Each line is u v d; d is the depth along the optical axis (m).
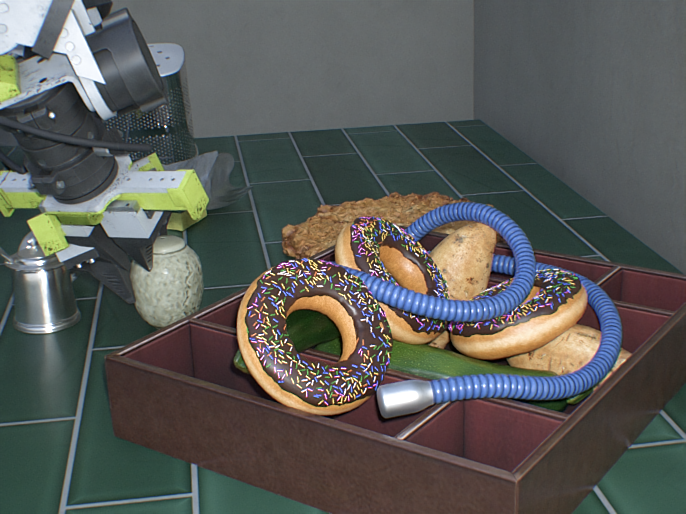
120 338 0.935
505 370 0.752
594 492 0.676
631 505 0.660
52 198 0.832
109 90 0.761
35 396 0.832
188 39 1.778
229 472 0.706
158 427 0.735
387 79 1.855
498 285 0.830
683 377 0.807
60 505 0.683
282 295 0.678
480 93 1.846
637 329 0.800
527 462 0.592
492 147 1.545
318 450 0.653
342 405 0.669
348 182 1.392
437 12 1.833
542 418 0.646
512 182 1.366
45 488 0.703
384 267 0.761
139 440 0.751
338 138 1.633
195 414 0.709
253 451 0.686
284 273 0.687
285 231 1.135
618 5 1.256
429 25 1.838
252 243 1.170
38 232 0.860
